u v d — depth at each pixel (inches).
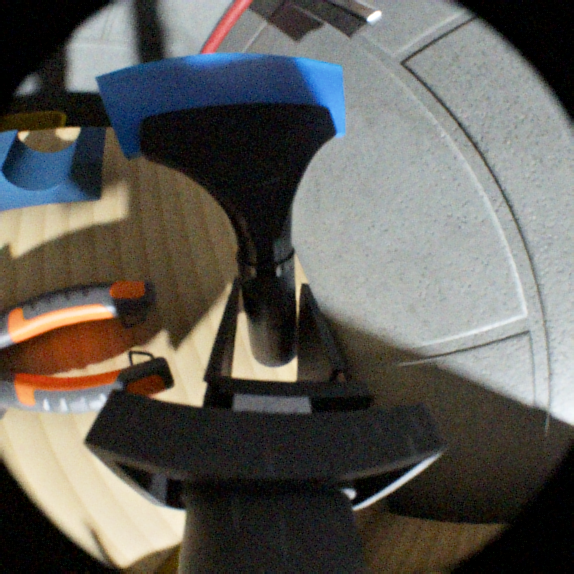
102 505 2.30
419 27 3.43
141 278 5.10
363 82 5.77
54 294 2.88
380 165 6.42
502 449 4.24
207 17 9.65
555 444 2.59
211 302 6.25
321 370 3.08
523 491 3.01
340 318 8.89
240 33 9.07
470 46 2.70
